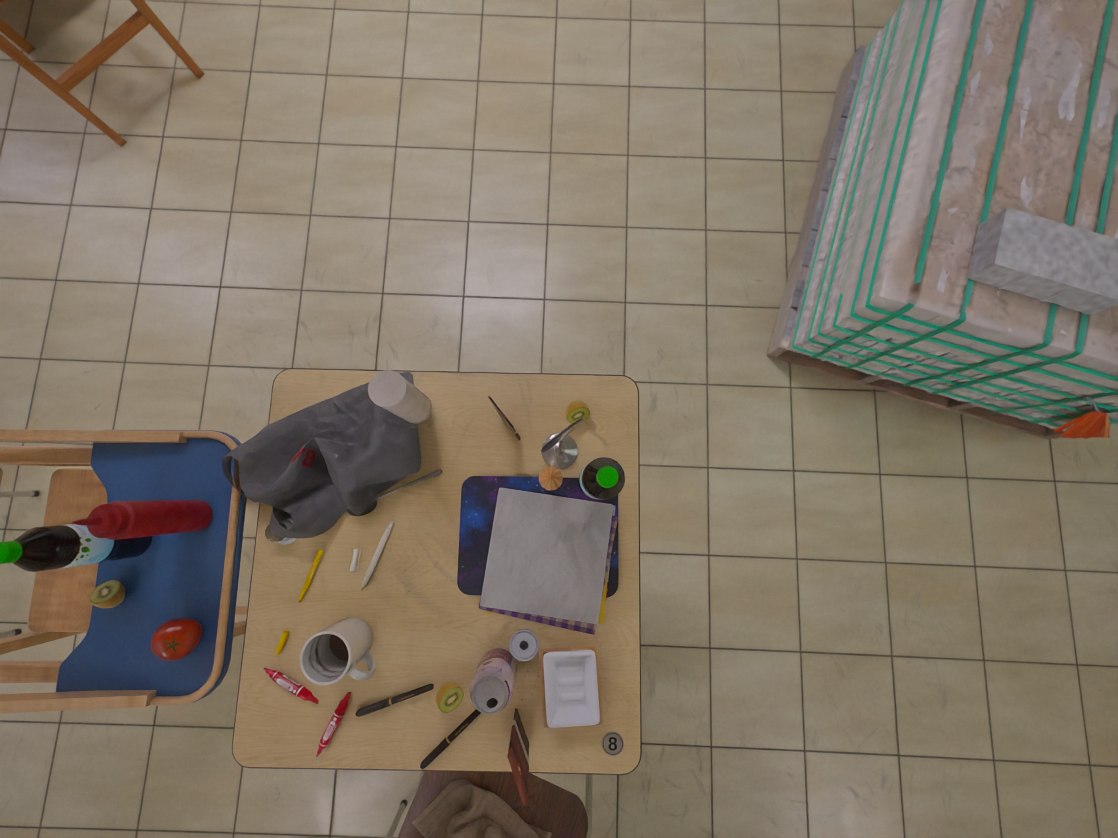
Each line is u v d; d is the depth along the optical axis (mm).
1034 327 1085
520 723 759
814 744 1449
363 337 1634
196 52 1794
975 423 1594
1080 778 1438
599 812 1421
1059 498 1559
